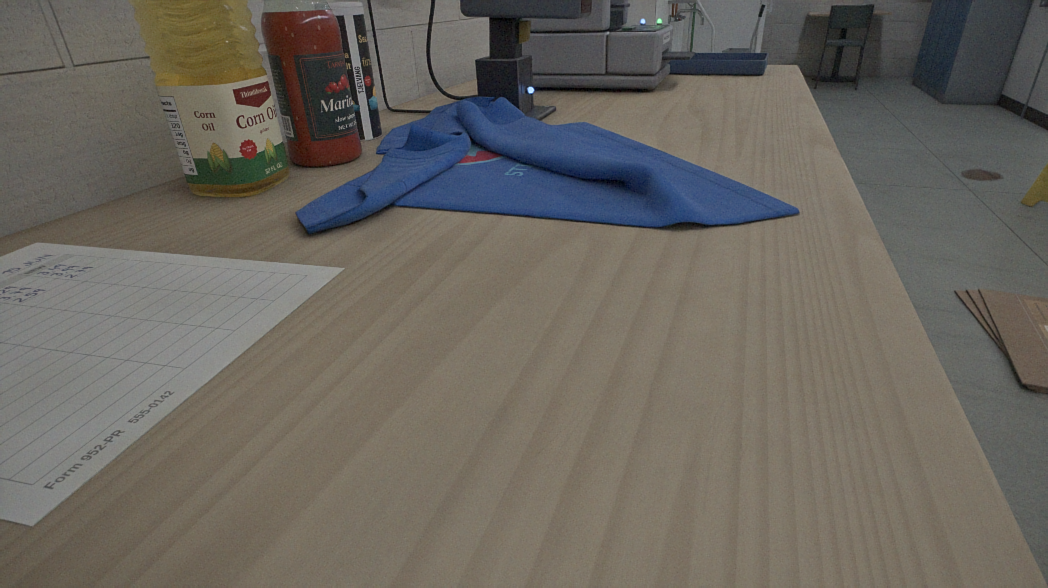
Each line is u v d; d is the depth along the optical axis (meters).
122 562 0.188
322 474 0.220
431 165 0.551
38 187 0.508
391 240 0.430
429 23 0.934
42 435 0.245
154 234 0.460
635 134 0.715
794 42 7.026
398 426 0.243
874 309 0.315
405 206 0.499
